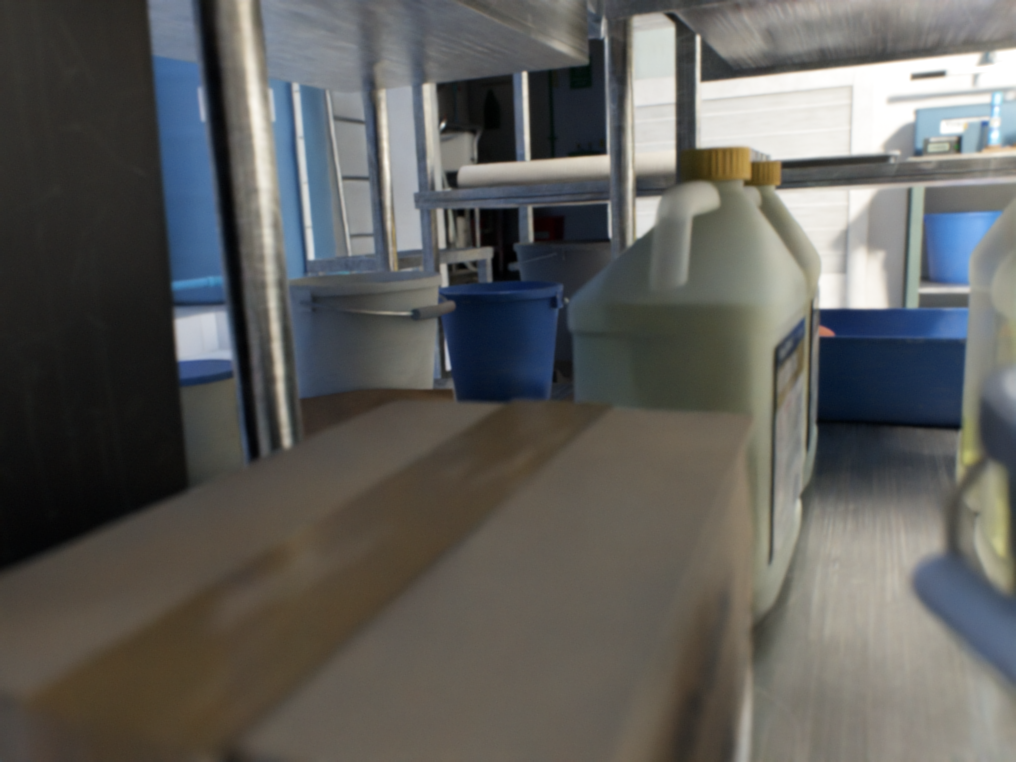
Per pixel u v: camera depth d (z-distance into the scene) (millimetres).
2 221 341
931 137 2932
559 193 1372
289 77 1130
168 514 257
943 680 428
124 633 181
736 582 269
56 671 167
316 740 140
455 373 1193
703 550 215
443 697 151
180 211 3448
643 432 326
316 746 139
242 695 153
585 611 182
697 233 516
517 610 184
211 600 193
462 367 1172
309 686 157
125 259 398
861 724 395
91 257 381
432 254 1496
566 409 365
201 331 3211
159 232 416
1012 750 371
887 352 893
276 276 485
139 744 143
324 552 218
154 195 412
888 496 696
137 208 403
